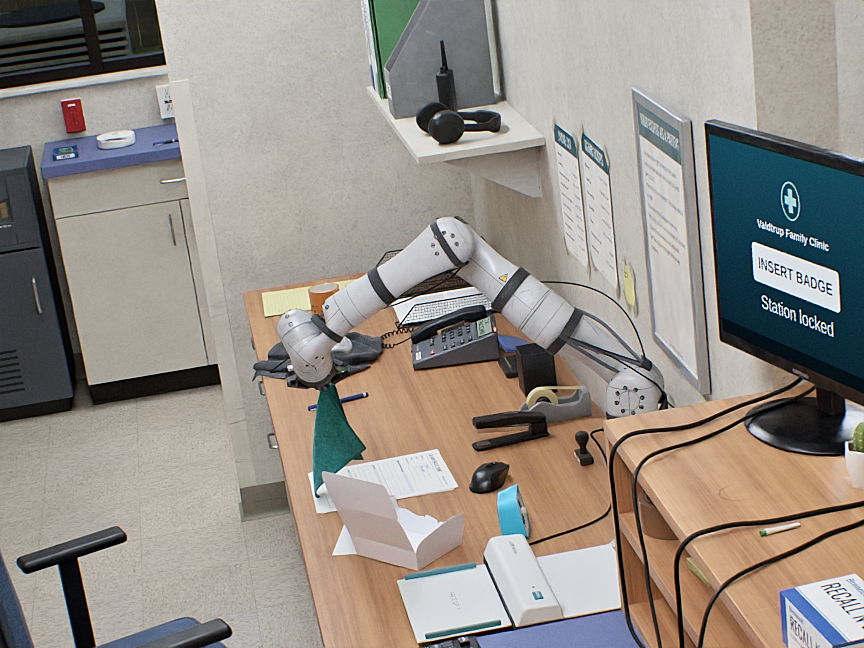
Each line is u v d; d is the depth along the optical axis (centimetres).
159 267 649.1
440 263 323.7
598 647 271.0
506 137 416.4
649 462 253.4
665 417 267.9
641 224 336.7
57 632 501.3
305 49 513.4
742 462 249.6
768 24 254.6
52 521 573.6
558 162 400.8
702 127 286.4
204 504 571.6
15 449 636.8
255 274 532.3
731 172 257.3
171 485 589.3
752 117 260.6
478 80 448.6
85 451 626.8
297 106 518.3
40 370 655.4
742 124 265.8
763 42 255.3
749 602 212.3
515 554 326.6
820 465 245.6
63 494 593.2
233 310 534.8
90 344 654.1
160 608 507.4
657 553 258.8
